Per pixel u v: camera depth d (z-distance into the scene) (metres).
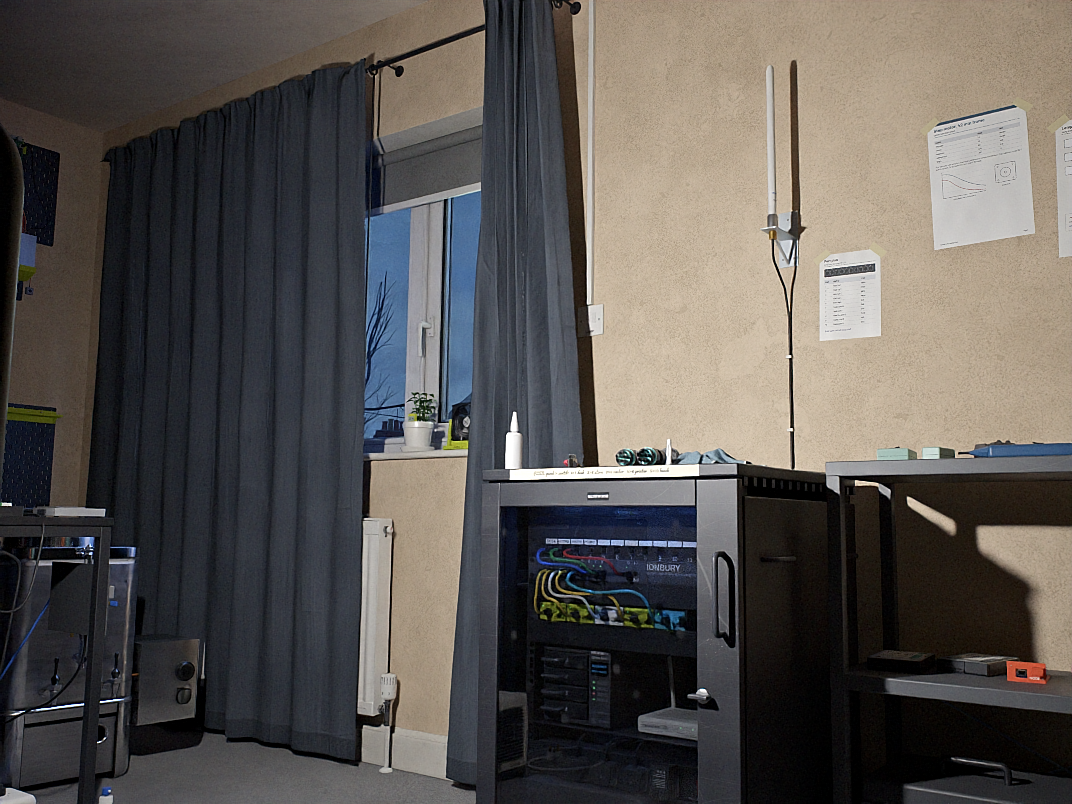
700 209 2.663
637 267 2.762
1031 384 2.134
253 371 3.501
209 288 3.727
